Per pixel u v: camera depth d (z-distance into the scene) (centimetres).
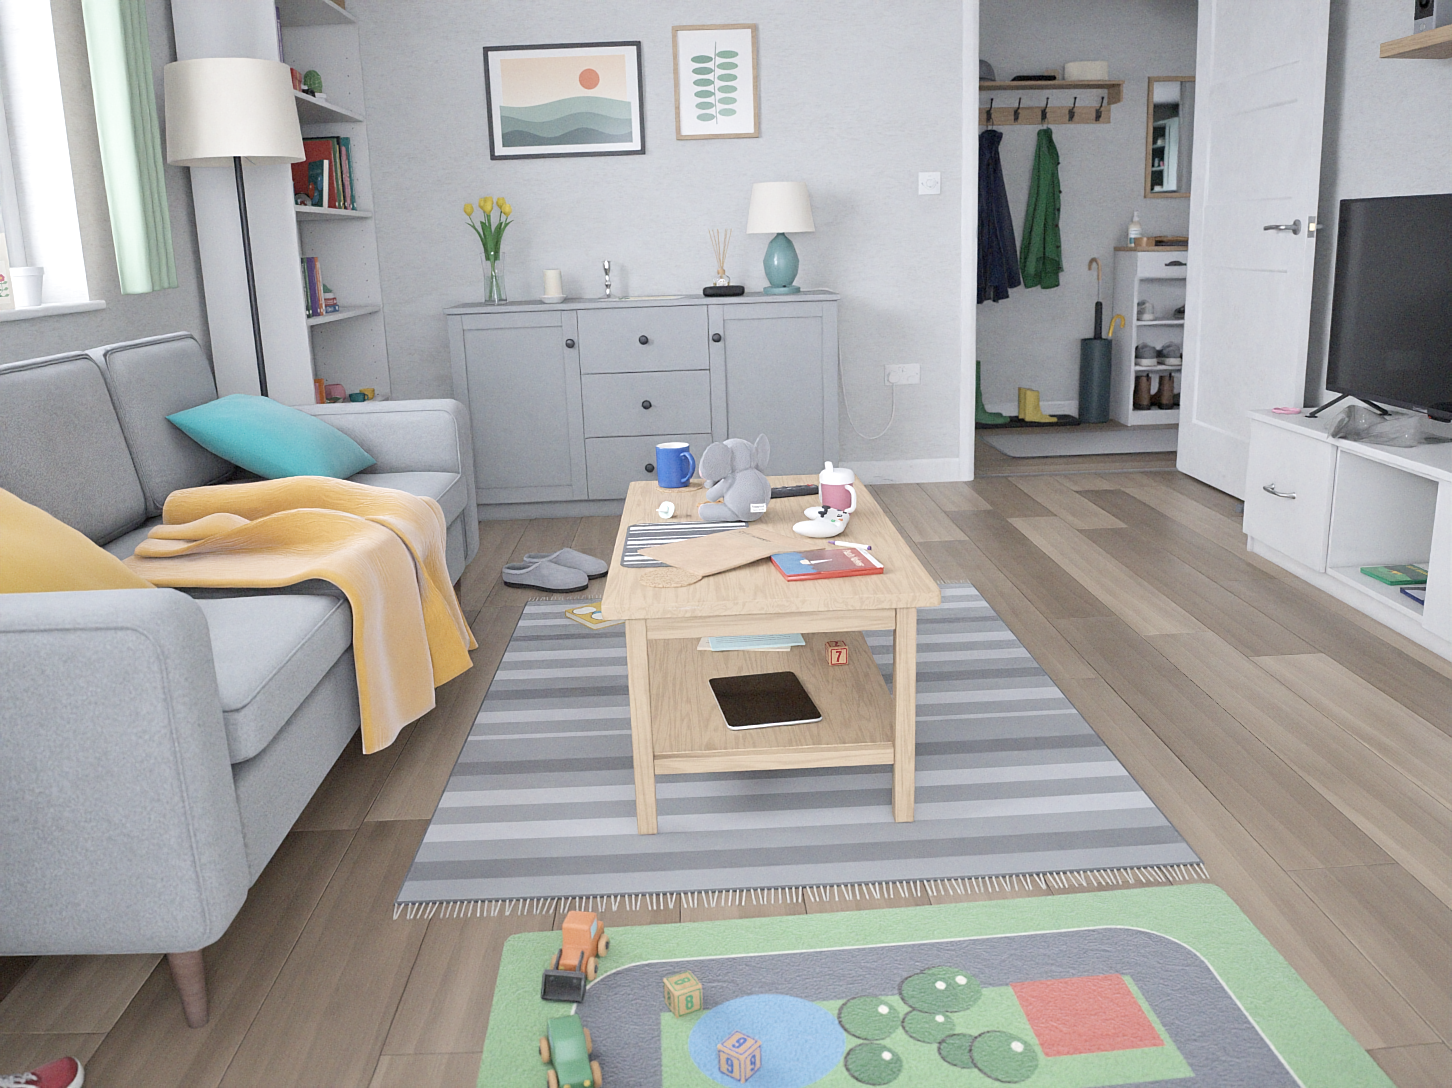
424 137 441.8
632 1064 142.3
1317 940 162.0
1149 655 276.3
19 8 272.5
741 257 457.2
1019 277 604.4
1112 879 180.3
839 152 448.5
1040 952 161.8
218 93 305.9
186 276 349.7
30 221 285.1
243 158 343.5
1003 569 351.9
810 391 428.7
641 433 429.6
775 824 201.5
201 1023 151.4
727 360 424.8
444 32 432.6
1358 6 352.5
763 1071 140.3
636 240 454.2
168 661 135.3
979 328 621.3
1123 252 599.4
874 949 164.3
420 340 460.8
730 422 430.5
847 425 475.2
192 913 142.1
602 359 422.4
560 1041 138.1
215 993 158.8
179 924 141.7
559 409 427.1
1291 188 380.6
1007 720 241.2
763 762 197.4
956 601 321.2
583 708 255.4
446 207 448.5
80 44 287.5
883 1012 150.5
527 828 202.8
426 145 442.5
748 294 436.8
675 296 438.5
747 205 452.3
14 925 140.8
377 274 449.7
